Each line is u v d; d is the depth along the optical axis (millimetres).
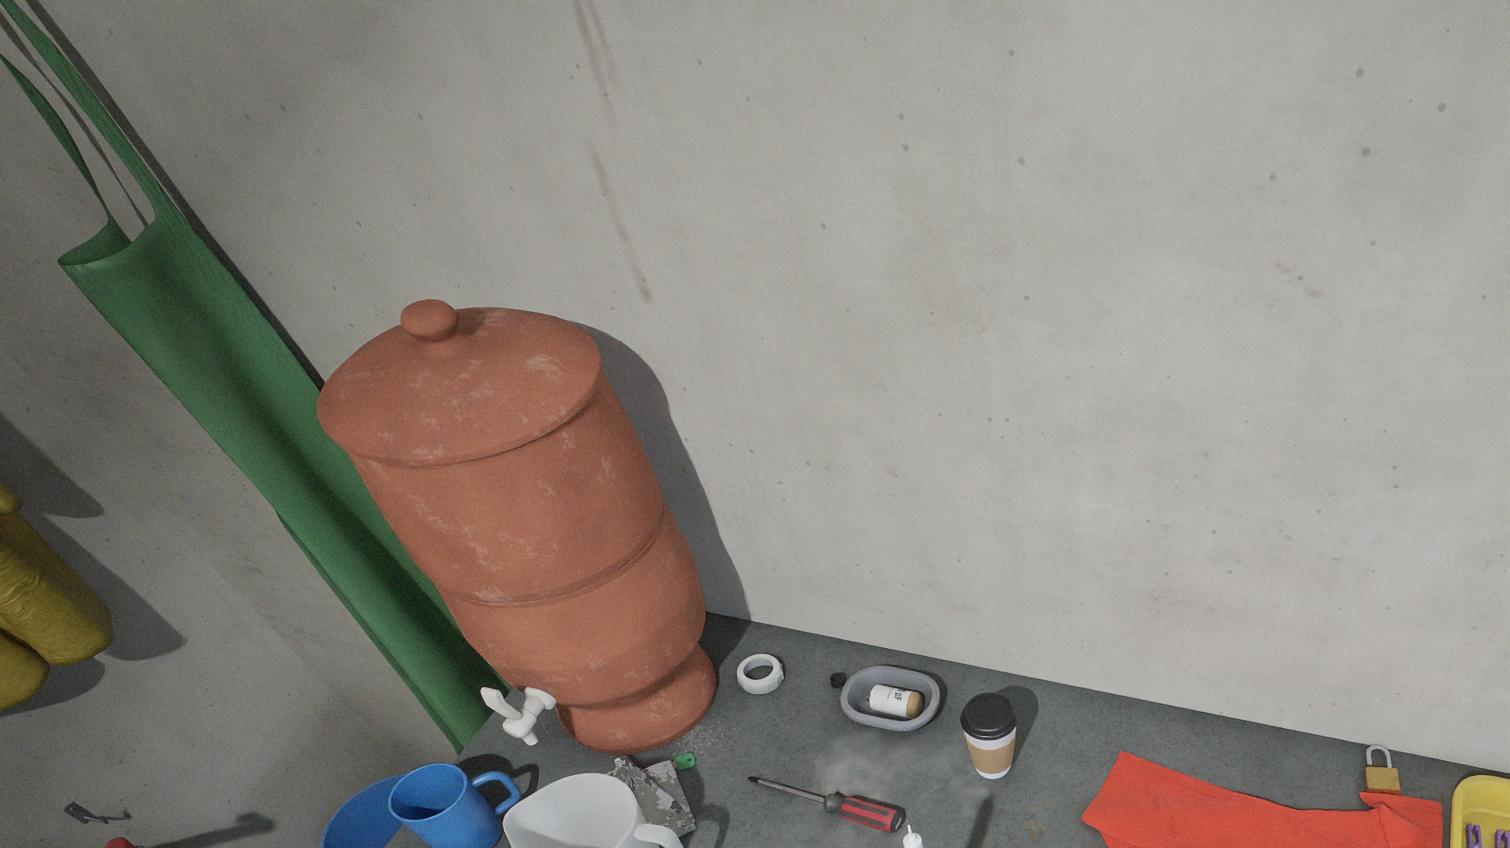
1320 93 659
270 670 1703
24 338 1228
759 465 1073
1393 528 925
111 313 943
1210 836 1091
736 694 1225
